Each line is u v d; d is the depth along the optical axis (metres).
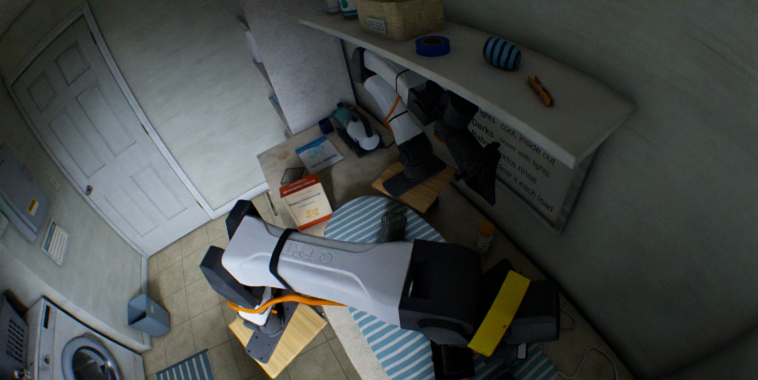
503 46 0.388
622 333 0.495
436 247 0.251
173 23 1.393
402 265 0.245
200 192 2.238
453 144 0.583
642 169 0.349
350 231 0.826
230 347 1.633
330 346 1.569
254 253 0.271
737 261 0.181
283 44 1.135
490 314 0.233
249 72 1.886
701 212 0.249
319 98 1.385
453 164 0.966
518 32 0.463
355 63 0.734
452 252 0.246
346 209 0.883
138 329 1.562
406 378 0.541
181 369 1.534
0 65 0.655
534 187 0.637
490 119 0.671
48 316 0.874
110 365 1.180
